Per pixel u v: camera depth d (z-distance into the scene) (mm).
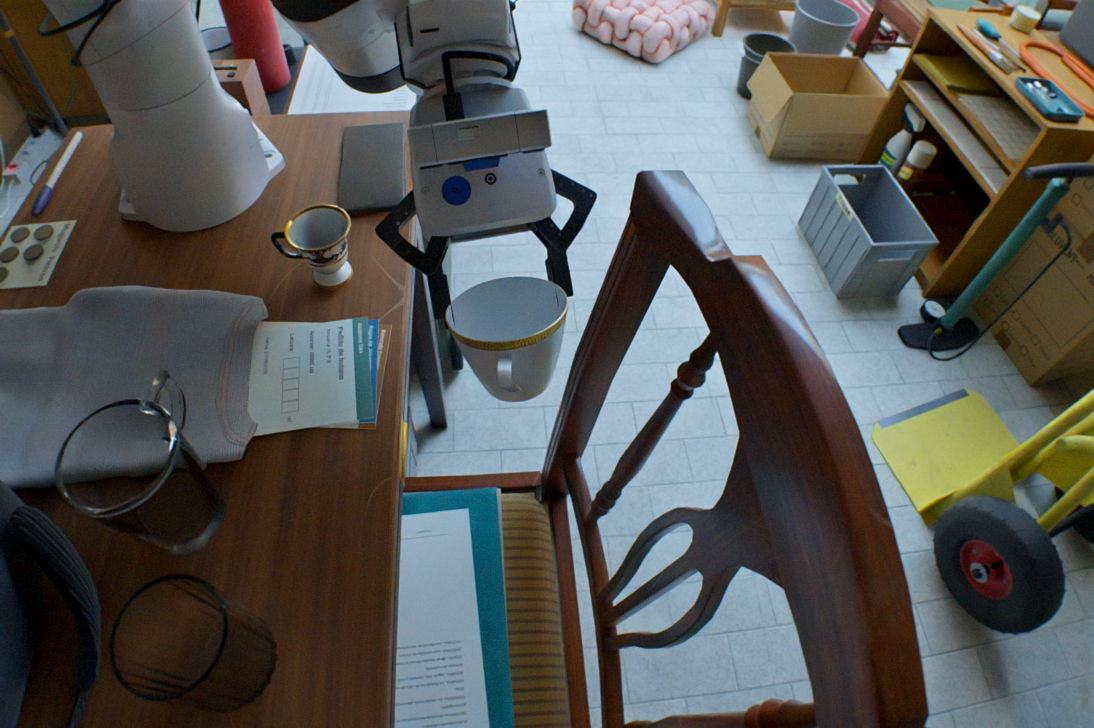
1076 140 1173
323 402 497
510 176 425
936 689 989
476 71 436
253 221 630
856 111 1803
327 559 419
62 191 655
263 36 938
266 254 601
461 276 1585
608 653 564
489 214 424
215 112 573
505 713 594
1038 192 1294
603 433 1315
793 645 1046
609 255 1650
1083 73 1287
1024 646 1028
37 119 1932
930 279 1578
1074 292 1265
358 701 363
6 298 554
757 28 2552
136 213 619
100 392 489
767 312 319
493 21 379
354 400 499
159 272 582
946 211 1750
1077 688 974
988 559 998
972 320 1529
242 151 620
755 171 1908
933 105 1546
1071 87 1265
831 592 253
